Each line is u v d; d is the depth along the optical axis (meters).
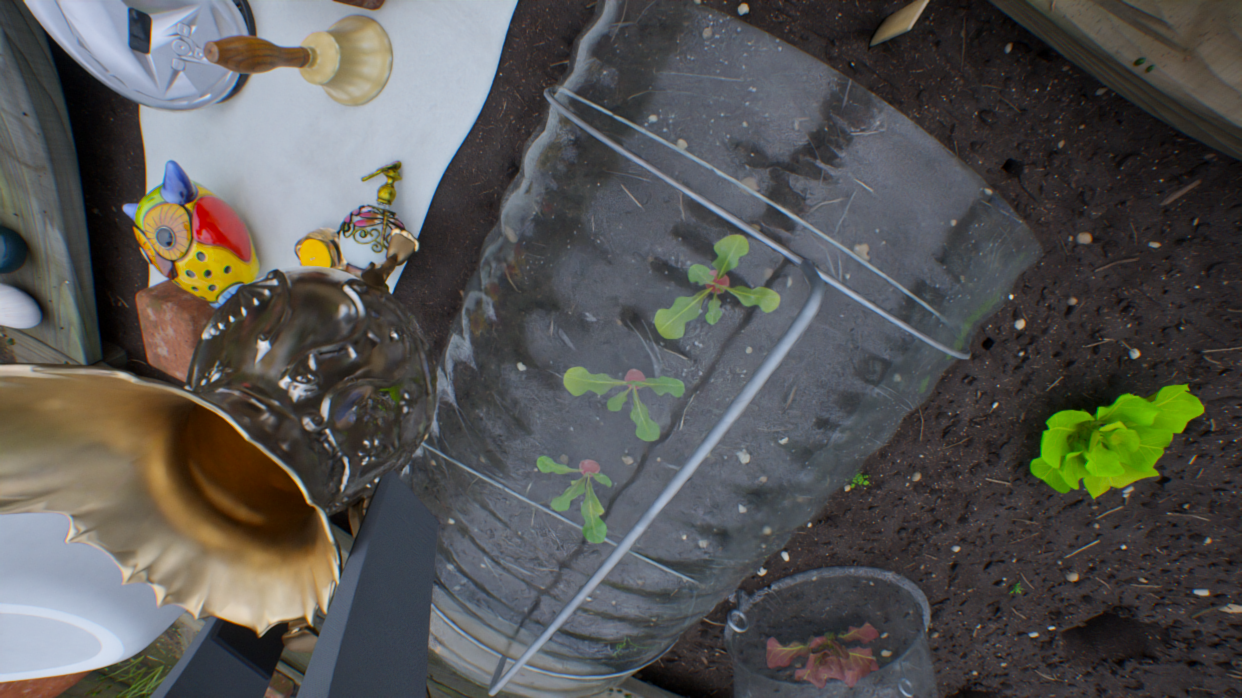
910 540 0.522
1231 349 0.361
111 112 0.458
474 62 0.384
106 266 0.566
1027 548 0.496
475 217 0.448
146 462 0.087
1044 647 0.554
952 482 0.481
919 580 0.541
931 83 0.326
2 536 0.238
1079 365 0.391
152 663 3.054
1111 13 0.238
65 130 0.428
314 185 0.458
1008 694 0.614
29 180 0.442
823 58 0.338
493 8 0.361
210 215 0.422
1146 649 0.537
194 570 0.092
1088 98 0.305
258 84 0.418
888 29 0.294
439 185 0.441
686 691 0.717
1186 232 0.330
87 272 0.514
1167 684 0.555
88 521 0.079
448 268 0.476
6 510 0.070
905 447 0.470
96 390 0.065
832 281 0.226
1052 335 0.389
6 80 0.393
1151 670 0.550
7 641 0.253
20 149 0.426
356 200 0.458
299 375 0.100
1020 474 0.458
